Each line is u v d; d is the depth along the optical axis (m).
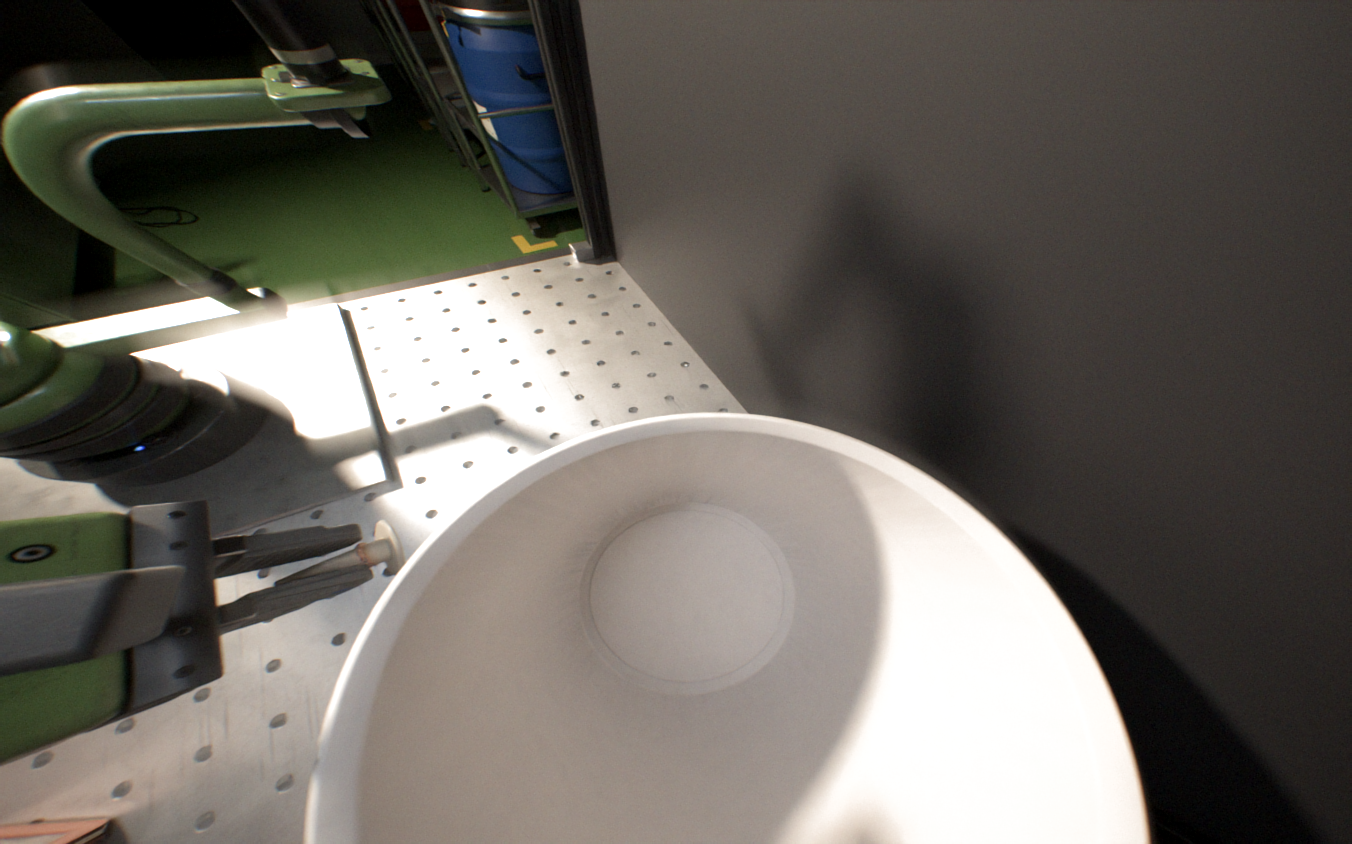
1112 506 0.168
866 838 0.167
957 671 0.188
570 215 1.834
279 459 0.408
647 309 0.573
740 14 0.198
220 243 1.603
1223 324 0.114
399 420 0.458
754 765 0.231
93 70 2.221
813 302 0.267
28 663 0.079
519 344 0.525
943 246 0.172
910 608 0.223
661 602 0.362
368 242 1.654
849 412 0.298
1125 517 0.166
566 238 1.738
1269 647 0.146
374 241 1.660
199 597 0.149
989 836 0.142
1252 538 0.134
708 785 0.219
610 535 0.393
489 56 1.164
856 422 0.297
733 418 0.191
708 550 0.389
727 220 0.303
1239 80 0.092
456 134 1.630
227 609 0.155
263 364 0.472
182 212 1.699
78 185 0.232
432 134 2.185
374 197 1.832
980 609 0.179
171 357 0.470
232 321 0.345
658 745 0.252
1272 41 0.087
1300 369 0.107
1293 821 0.172
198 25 2.893
